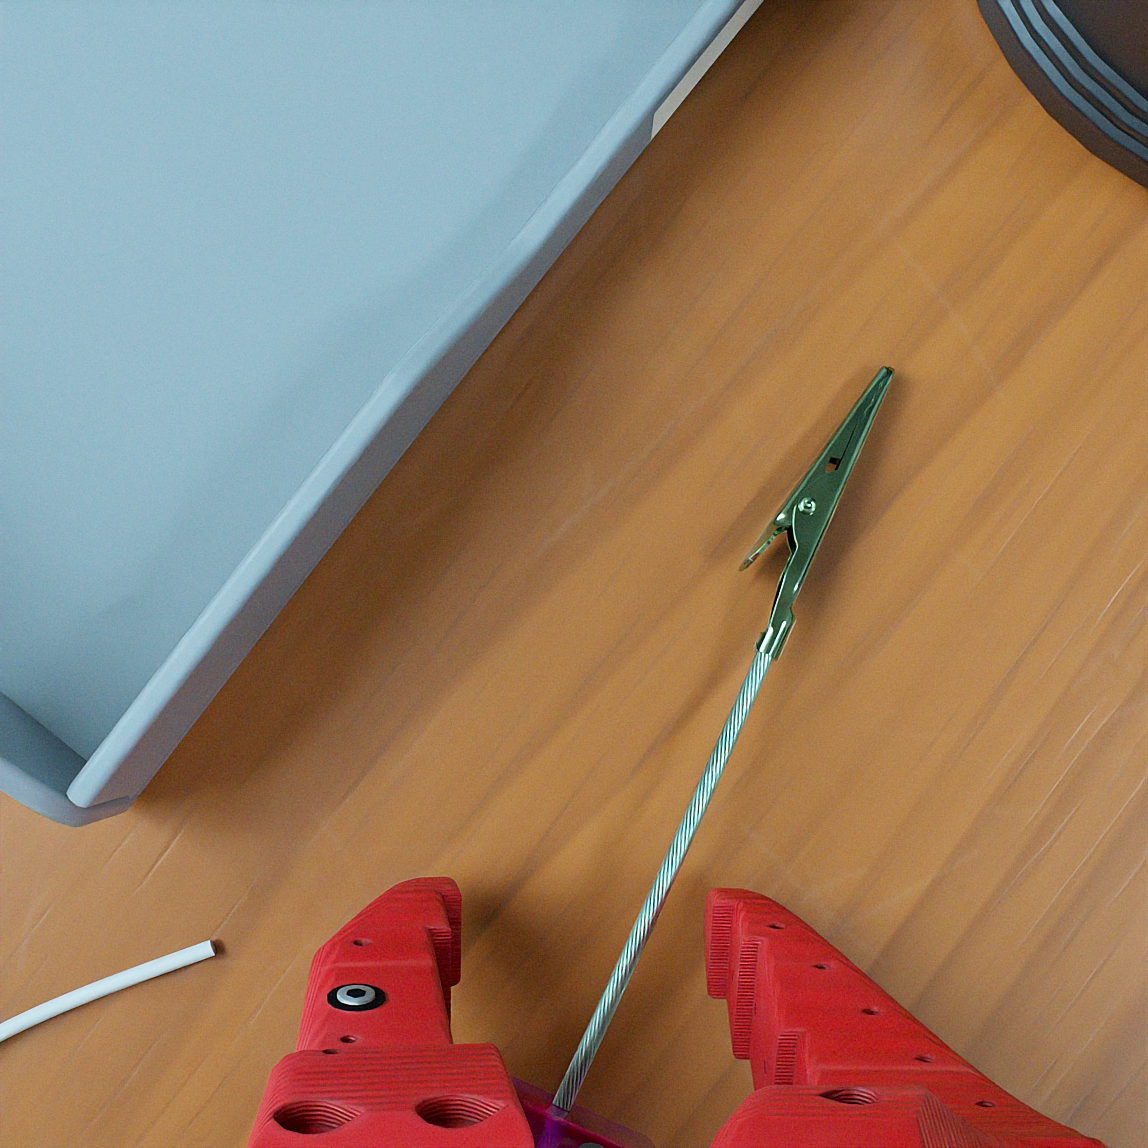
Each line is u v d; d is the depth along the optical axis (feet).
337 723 0.737
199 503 0.721
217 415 0.722
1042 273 0.742
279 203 0.726
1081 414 0.740
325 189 0.726
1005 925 0.731
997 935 0.731
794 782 0.734
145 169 0.727
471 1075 0.481
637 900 0.733
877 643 0.736
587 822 0.734
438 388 0.699
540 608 0.738
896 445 0.740
